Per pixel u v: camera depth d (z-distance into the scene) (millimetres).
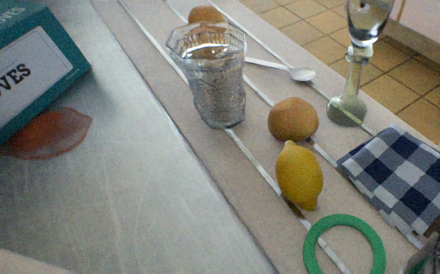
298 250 251
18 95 245
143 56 430
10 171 225
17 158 232
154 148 242
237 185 292
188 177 224
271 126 311
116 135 250
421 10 1539
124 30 475
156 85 388
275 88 389
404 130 323
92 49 332
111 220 201
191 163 233
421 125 1506
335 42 1998
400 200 275
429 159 299
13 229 195
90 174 224
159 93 378
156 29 479
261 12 2251
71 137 248
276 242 255
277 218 270
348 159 296
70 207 206
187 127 341
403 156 306
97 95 282
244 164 308
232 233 196
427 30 1570
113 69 309
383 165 298
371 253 251
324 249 250
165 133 253
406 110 1577
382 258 242
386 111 365
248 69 415
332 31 2091
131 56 429
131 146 243
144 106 274
